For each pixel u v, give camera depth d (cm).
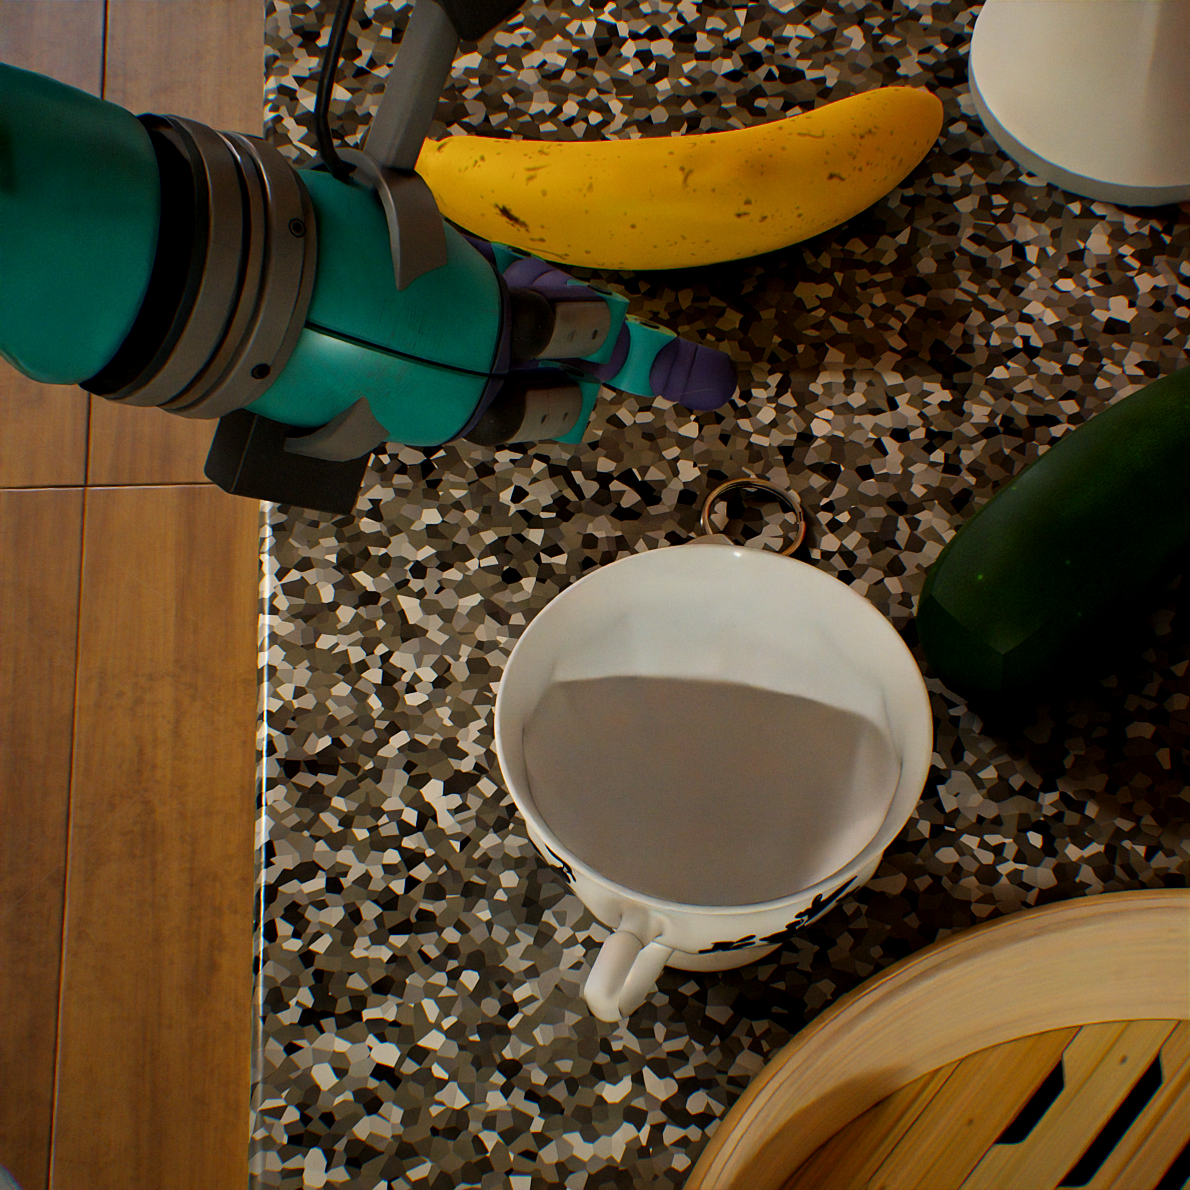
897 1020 78.5
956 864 87.1
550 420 77.4
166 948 187.9
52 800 193.0
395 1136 82.7
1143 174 98.7
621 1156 82.5
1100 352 96.4
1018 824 87.8
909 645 90.8
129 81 222.9
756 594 84.1
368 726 89.1
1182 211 99.3
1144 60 97.3
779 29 103.0
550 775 84.2
